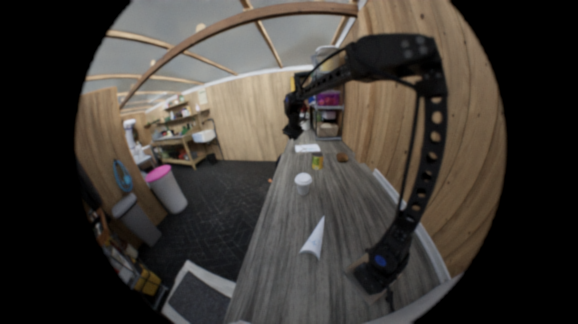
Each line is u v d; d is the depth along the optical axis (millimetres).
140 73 694
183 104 2365
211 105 2326
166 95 2068
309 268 238
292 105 507
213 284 492
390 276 98
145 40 307
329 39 1042
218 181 2010
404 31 225
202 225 1099
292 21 752
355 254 253
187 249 746
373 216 372
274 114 2294
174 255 614
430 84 71
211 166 2567
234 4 448
